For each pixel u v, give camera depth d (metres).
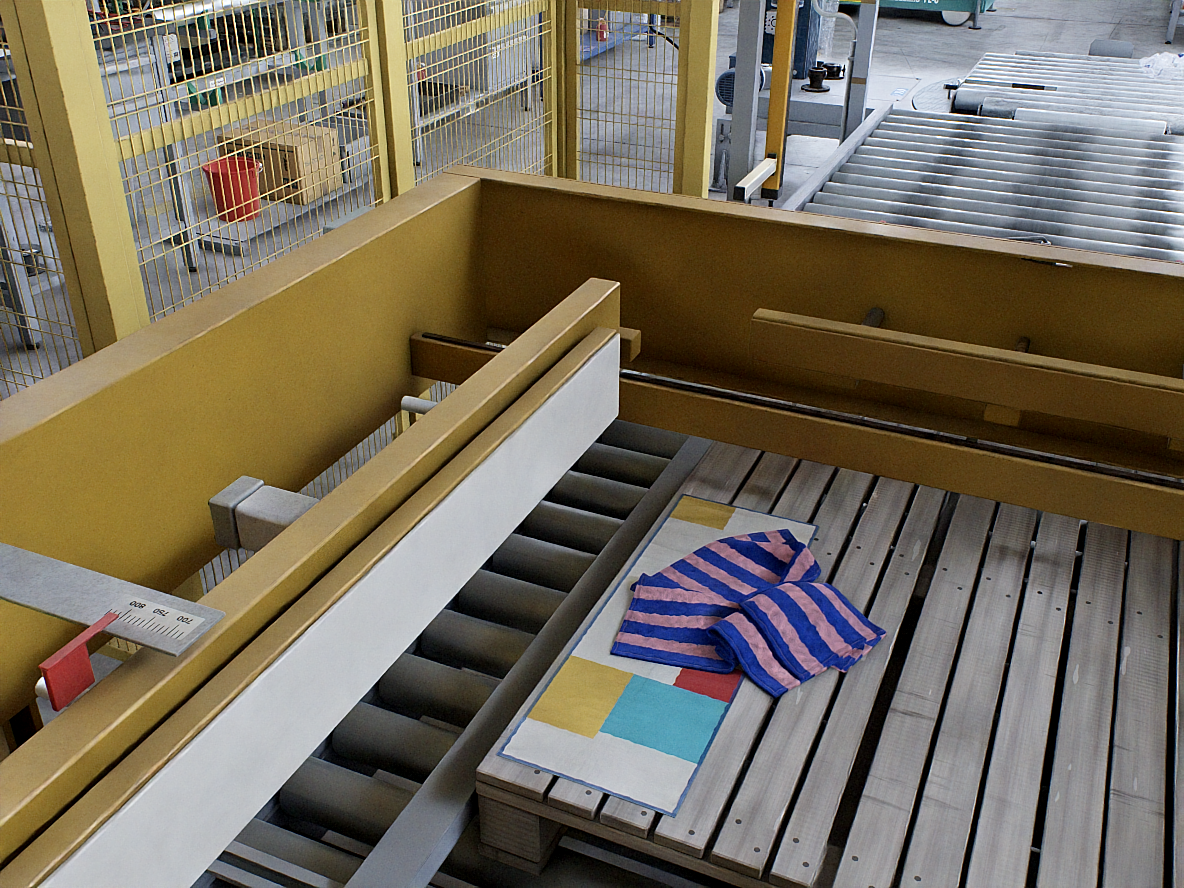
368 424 1.913
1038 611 1.585
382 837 1.304
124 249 1.781
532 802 1.309
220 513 1.272
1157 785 1.316
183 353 1.479
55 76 1.597
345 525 1.180
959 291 1.885
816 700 1.429
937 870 1.211
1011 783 1.315
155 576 1.518
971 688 1.451
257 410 1.639
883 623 1.560
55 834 0.860
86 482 1.375
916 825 1.261
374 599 1.163
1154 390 1.570
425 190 2.022
